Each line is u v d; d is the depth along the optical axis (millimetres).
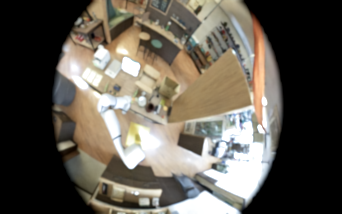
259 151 1170
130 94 773
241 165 1795
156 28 1129
